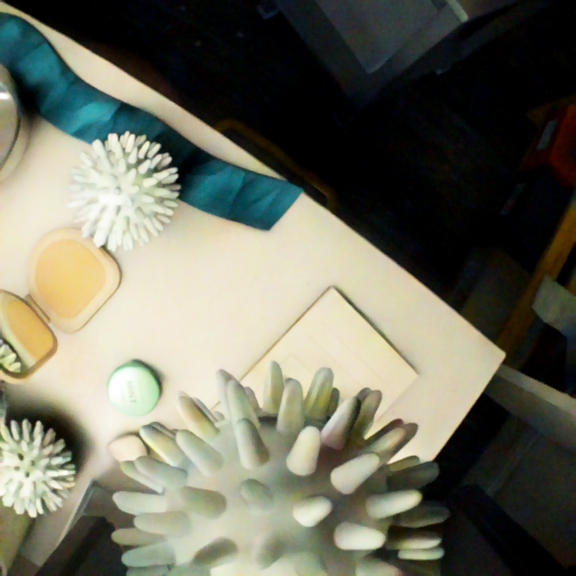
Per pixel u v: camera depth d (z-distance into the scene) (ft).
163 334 1.125
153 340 1.123
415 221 3.741
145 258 1.097
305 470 0.266
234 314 1.145
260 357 1.167
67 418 1.112
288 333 1.145
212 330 1.142
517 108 3.762
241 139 3.462
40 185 1.032
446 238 3.799
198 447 0.267
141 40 3.230
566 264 3.136
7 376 0.839
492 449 4.022
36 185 1.030
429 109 3.644
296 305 1.165
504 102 3.736
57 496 0.945
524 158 3.376
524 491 3.377
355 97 2.754
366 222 3.682
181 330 1.131
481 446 4.123
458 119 3.691
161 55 3.276
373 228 3.697
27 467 0.909
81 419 1.118
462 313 3.038
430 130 3.667
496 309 3.077
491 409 4.083
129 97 1.039
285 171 3.542
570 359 2.585
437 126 3.671
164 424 1.153
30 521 1.045
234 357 1.158
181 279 1.116
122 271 1.092
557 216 3.076
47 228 1.049
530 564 0.186
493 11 1.467
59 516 1.140
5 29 0.941
